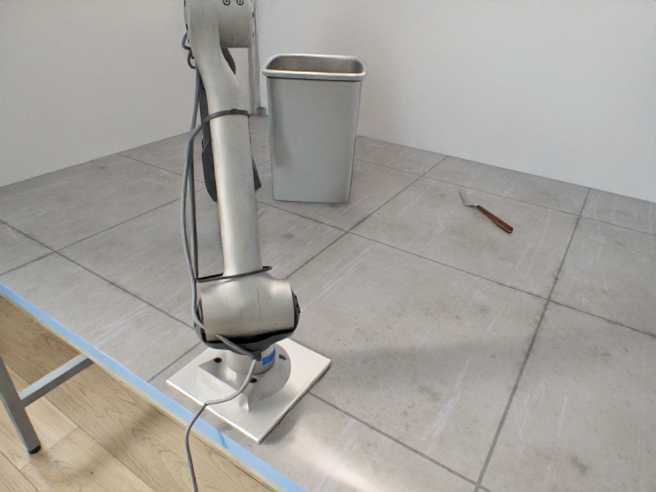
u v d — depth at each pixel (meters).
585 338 0.703
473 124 1.347
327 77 0.924
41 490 1.274
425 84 1.376
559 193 1.199
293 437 0.532
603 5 1.064
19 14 1.021
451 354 0.662
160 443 1.420
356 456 0.514
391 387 0.604
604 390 0.612
